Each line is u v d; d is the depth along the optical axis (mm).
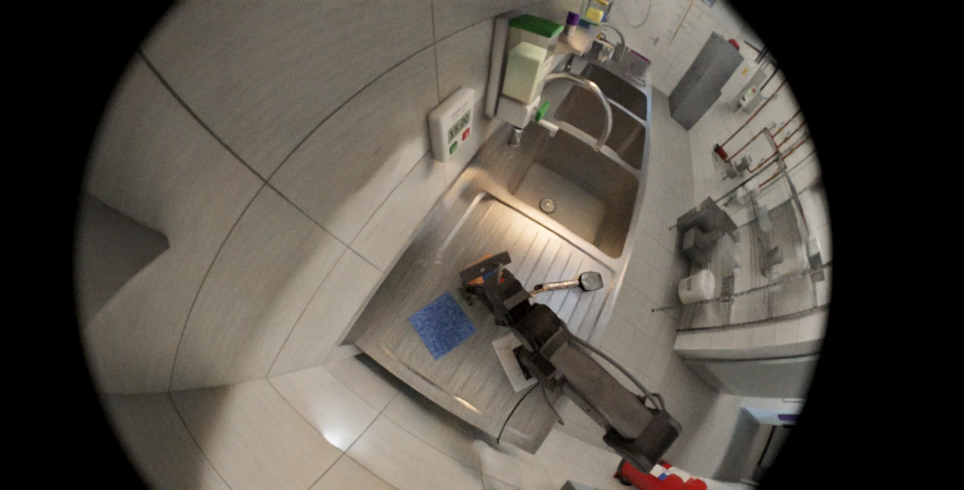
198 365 157
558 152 942
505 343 588
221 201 137
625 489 517
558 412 537
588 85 433
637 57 947
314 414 313
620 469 634
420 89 287
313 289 335
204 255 140
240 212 162
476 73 381
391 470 292
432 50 247
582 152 860
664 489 349
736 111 978
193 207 113
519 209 713
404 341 610
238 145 127
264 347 275
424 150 407
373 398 509
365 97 218
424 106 323
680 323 1299
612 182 879
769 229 632
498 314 391
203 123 88
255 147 143
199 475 67
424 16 189
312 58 134
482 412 552
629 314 1468
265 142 150
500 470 461
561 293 641
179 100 58
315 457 223
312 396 356
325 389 409
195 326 147
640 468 165
